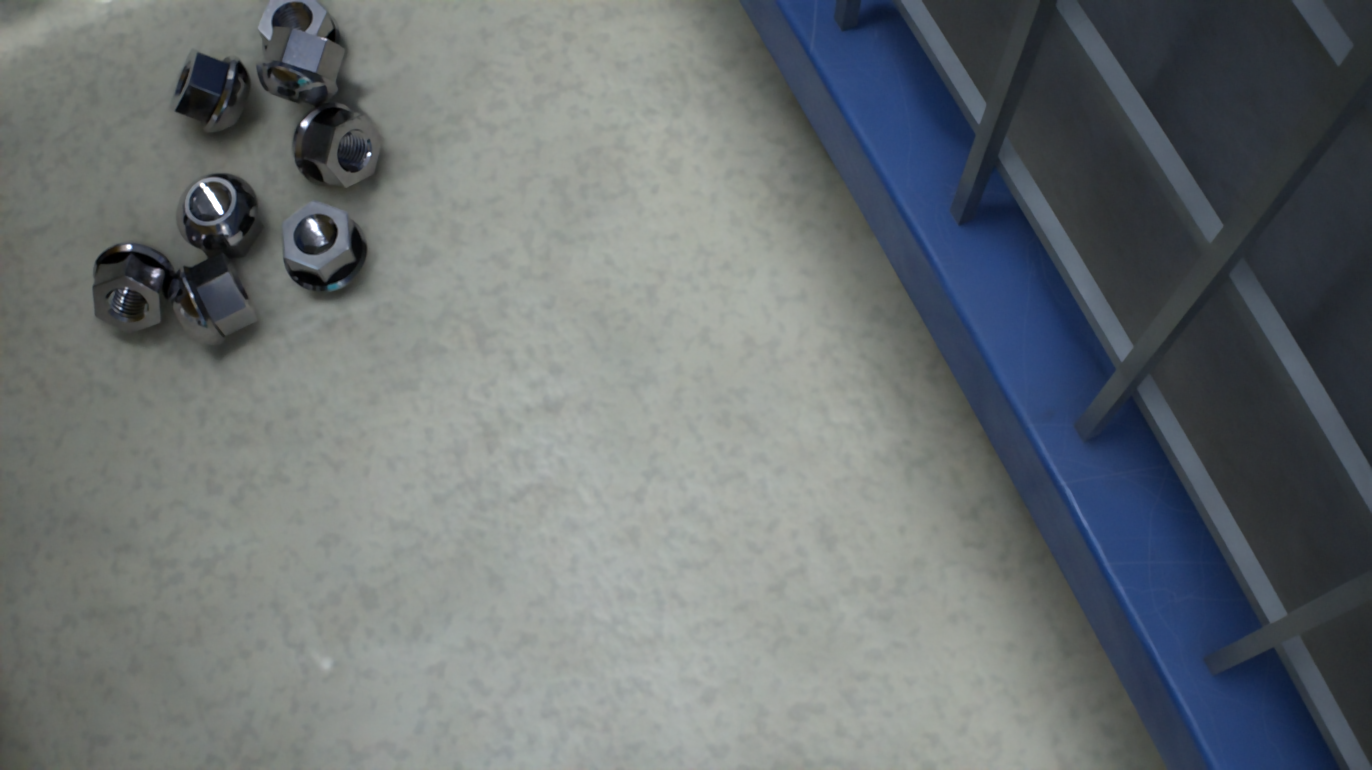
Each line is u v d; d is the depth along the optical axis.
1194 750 0.268
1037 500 0.296
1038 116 0.322
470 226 0.438
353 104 0.452
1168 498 0.281
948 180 0.303
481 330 0.427
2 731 0.390
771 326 0.427
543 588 0.403
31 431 0.418
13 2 0.467
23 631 0.399
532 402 0.420
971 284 0.295
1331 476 0.266
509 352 0.425
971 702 0.392
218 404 0.420
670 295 0.430
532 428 0.417
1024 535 0.406
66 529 0.409
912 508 0.409
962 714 0.391
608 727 0.390
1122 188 0.299
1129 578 0.276
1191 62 0.253
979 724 0.390
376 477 0.413
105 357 0.425
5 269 0.435
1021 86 0.250
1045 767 0.386
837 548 0.406
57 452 0.416
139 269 0.411
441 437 0.417
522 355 0.424
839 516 0.409
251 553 0.406
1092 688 0.392
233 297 0.409
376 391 0.421
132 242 0.414
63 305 0.431
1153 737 0.287
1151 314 0.310
